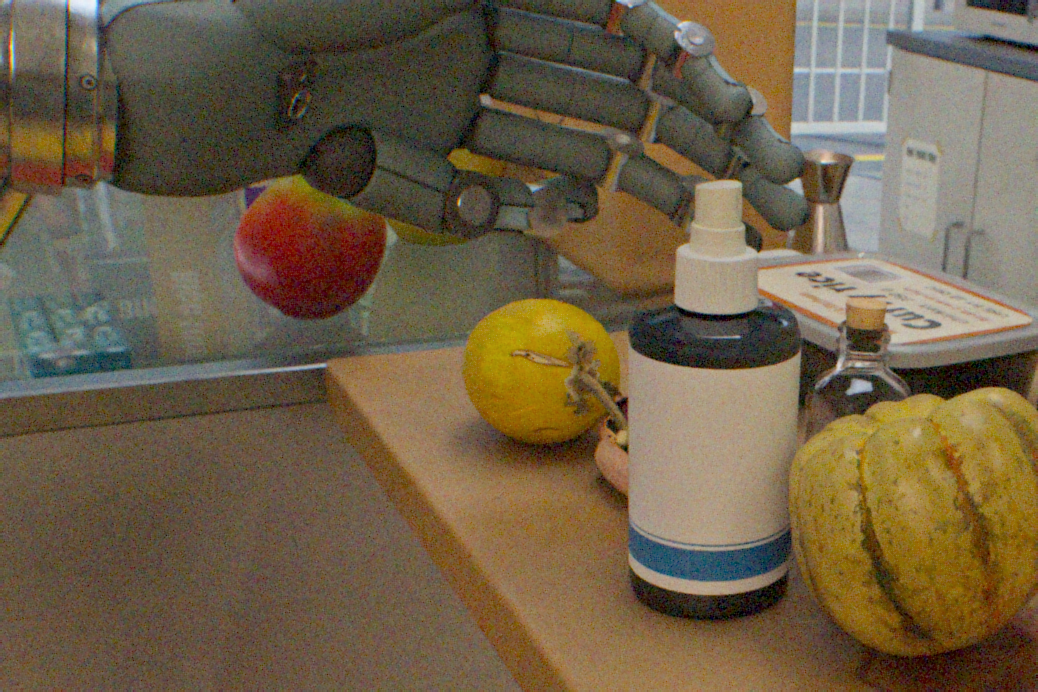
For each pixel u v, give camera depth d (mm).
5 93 356
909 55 2906
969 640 458
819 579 447
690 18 816
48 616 709
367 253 740
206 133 391
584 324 603
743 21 834
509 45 460
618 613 489
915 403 484
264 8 387
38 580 700
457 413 654
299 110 417
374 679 820
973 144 2769
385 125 449
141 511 714
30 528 689
